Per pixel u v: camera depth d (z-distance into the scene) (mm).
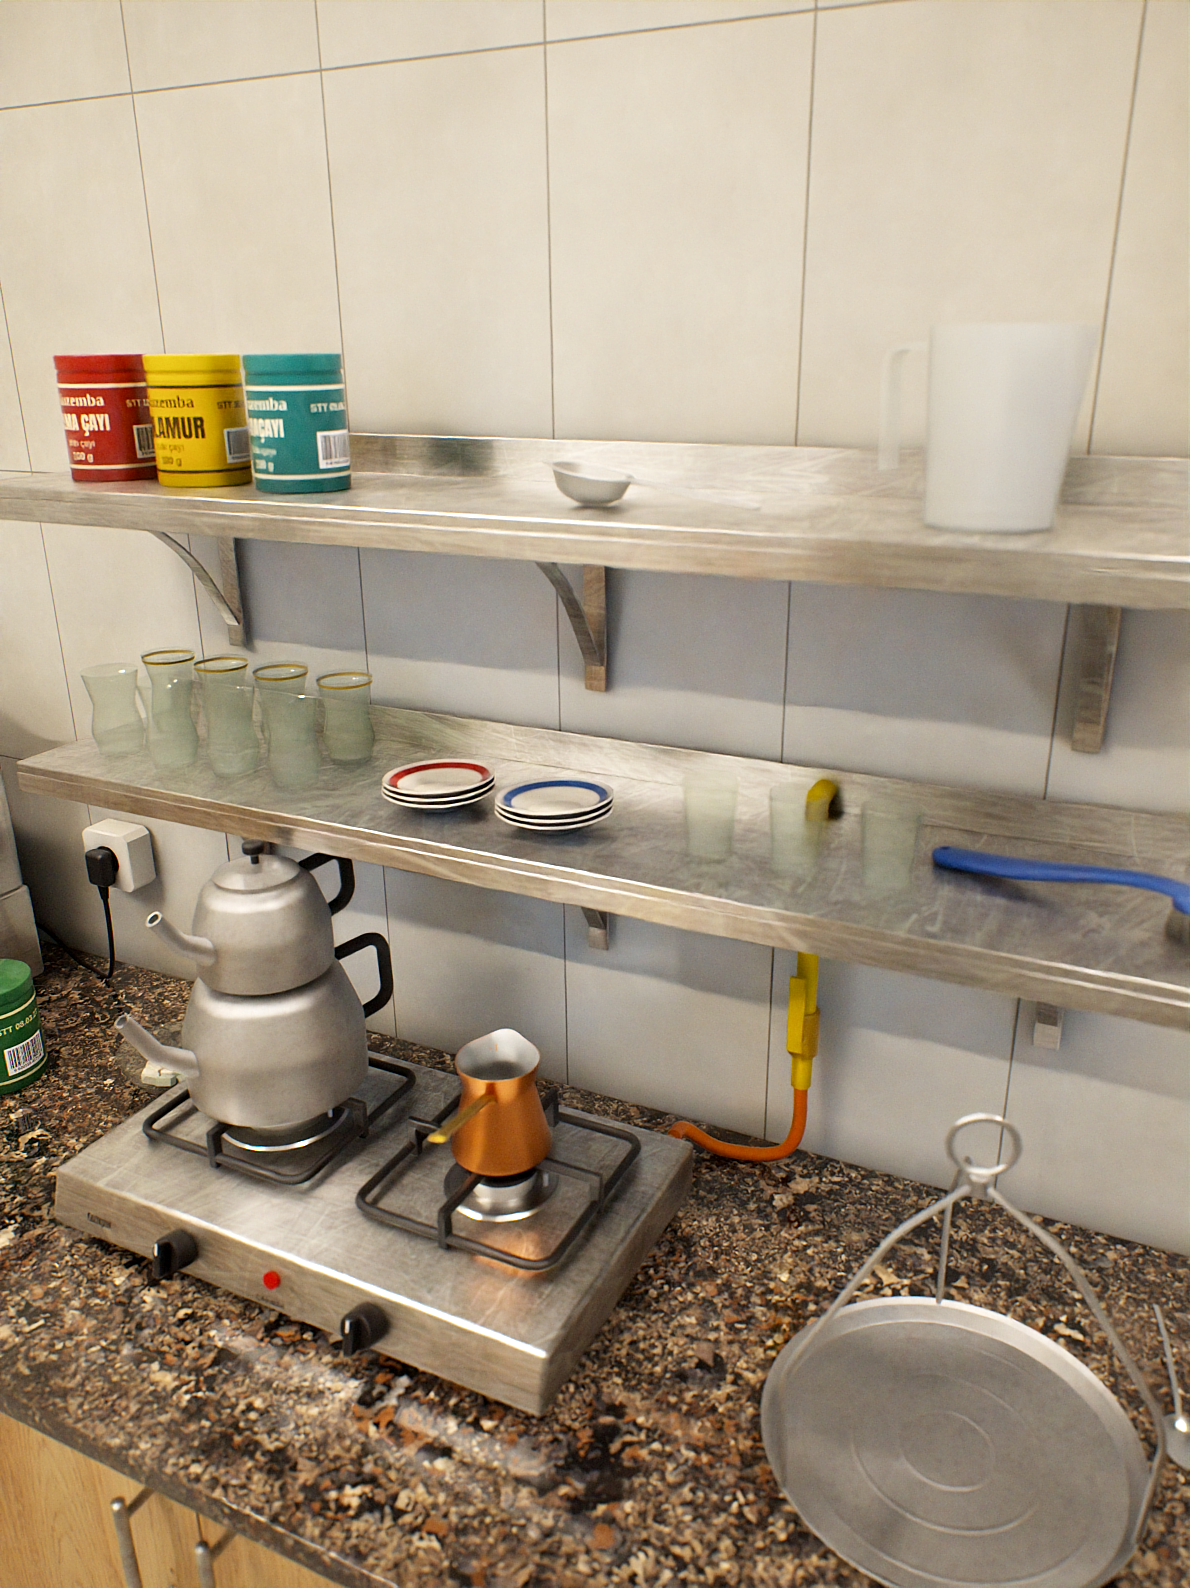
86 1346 1110
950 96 978
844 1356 1088
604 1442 1009
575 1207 1167
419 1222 1125
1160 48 908
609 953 1401
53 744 1710
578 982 1434
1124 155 939
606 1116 1429
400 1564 910
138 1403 1050
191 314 1371
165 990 1714
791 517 972
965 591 851
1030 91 953
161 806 1283
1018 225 986
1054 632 1074
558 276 1169
